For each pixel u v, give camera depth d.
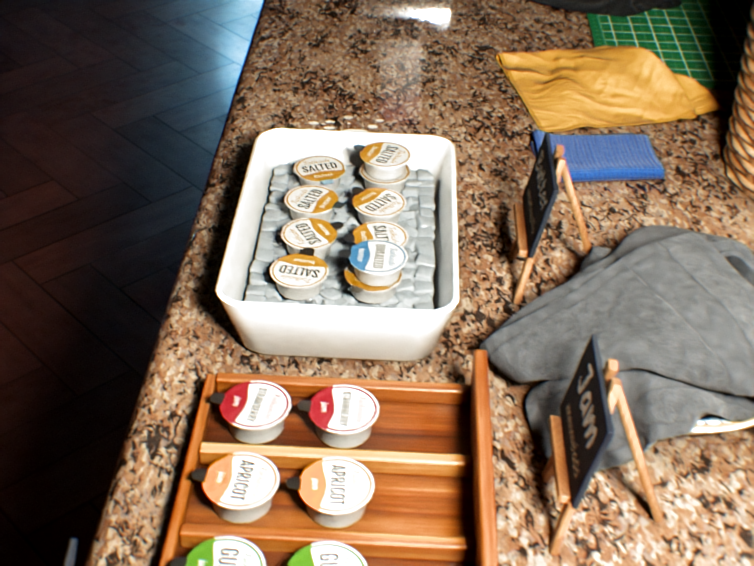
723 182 1.170
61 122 3.141
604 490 0.820
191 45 3.558
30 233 2.703
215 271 1.024
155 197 2.843
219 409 0.861
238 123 1.247
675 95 1.292
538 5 1.529
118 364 2.329
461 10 1.510
